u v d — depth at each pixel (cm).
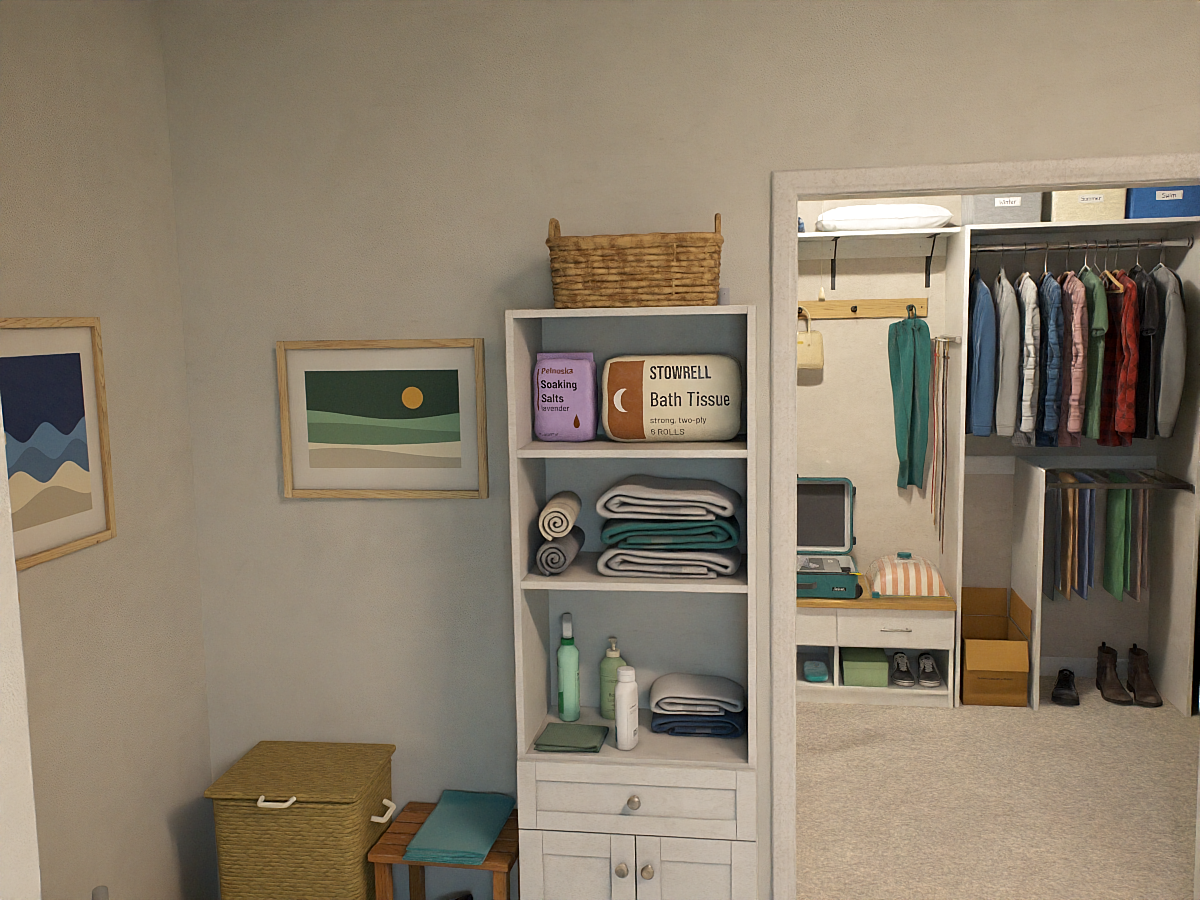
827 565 509.5
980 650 491.2
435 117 282.6
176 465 296.8
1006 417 472.7
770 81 269.4
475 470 291.9
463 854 271.0
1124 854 362.3
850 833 378.2
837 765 433.8
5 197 231.4
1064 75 259.6
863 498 537.9
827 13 265.5
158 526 288.1
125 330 273.5
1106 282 485.1
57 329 245.7
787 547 281.9
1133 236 503.2
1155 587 515.8
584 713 288.9
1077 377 464.4
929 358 514.4
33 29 240.7
